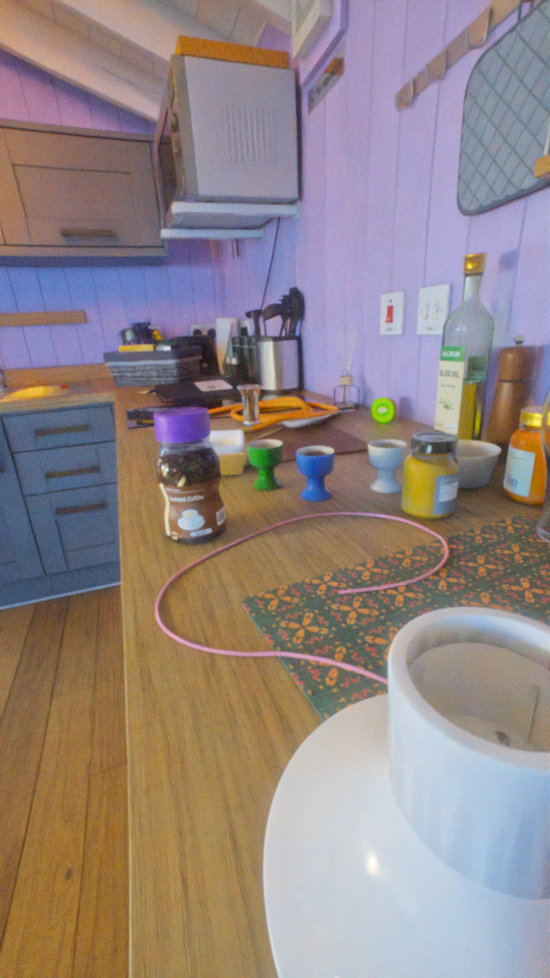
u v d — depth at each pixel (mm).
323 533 480
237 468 674
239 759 234
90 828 1090
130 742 248
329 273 1219
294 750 237
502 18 640
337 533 478
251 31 1397
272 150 1217
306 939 142
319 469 547
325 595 366
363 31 930
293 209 1321
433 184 803
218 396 1441
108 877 994
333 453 551
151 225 1880
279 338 1408
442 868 129
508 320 698
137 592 391
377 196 961
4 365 2142
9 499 1793
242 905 177
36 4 1553
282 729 250
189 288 2290
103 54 1670
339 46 1015
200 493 453
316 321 1347
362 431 909
